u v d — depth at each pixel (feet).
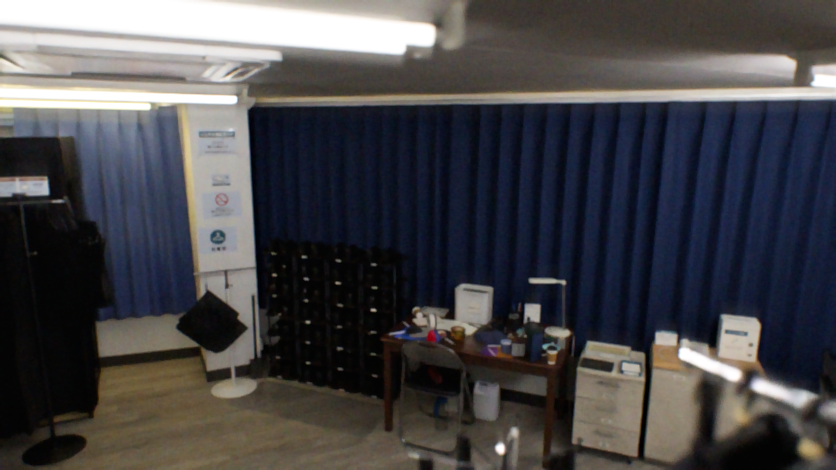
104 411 13.766
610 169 12.219
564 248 12.869
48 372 12.814
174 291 16.220
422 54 3.818
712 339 12.007
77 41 5.274
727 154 11.257
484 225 13.649
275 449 12.173
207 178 14.414
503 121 12.989
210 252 14.791
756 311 11.666
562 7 3.942
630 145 12.076
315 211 15.449
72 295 11.399
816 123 10.698
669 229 11.971
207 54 5.808
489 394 13.278
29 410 11.142
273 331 15.504
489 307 13.430
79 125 14.680
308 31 3.067
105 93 9.423
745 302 11.633
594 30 4.810
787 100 10.802
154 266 15.921
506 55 6.393
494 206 13.366
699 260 11.945
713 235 11.675
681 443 11.300
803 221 11.041
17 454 11.916
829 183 10.786
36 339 12.555
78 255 11.181
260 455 11.944
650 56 6.391
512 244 13.449
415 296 14.664
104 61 6.380
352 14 3.336
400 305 14.231
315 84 10.483
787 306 11.444
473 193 13.578
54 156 12.074
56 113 14.555
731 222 11.569
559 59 6.705
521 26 4.654
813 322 11.302
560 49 5.909
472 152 13.480
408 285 14.809
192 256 16.321
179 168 15.675
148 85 9.674
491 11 4.088
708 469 2.113
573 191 12.697
